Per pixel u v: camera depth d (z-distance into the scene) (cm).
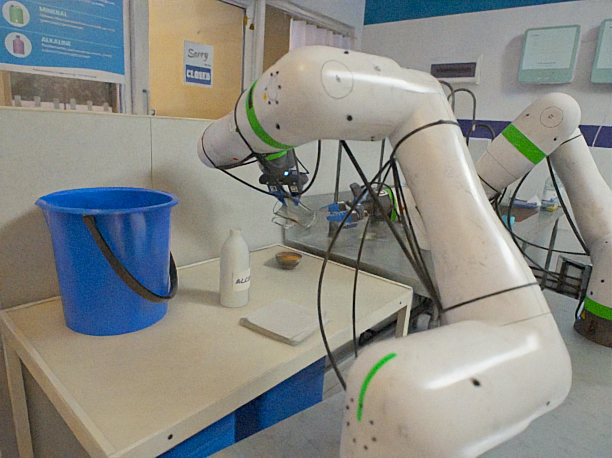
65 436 104.6
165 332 83.6
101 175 98.4
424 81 59.2
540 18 281.7
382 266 128.4
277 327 86.5
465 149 57.1
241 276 95.3
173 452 100.7
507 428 39.6
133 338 80.4
